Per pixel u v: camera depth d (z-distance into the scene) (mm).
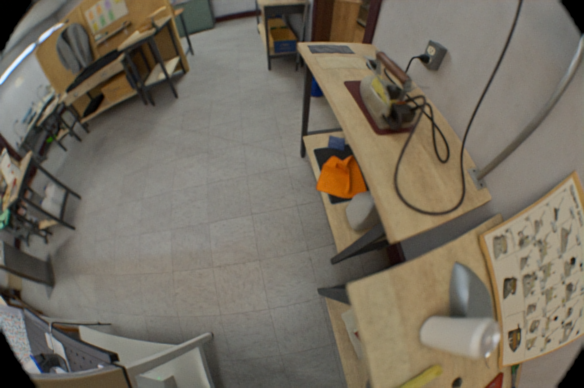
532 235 223
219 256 1162
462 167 435
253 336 949
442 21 386
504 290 266
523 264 233
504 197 378
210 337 885
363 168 463
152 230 1212
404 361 254
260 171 1443
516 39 168
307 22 1643
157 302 987
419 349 262
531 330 143
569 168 133
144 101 1809
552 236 167
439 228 711
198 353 702
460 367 220
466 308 255
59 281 857
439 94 559
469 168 460
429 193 419
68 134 1806
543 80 146
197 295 1041
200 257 1152
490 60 294
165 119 1728
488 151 417
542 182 233
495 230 322
